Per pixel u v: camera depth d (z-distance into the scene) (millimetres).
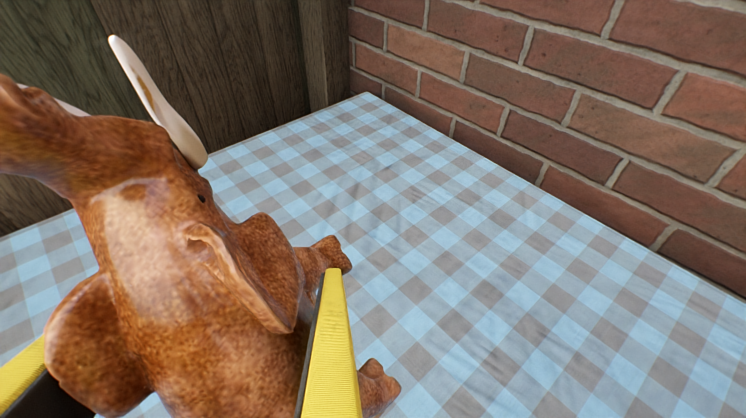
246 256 83
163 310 71
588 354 448
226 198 630
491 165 715
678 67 491
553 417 397
